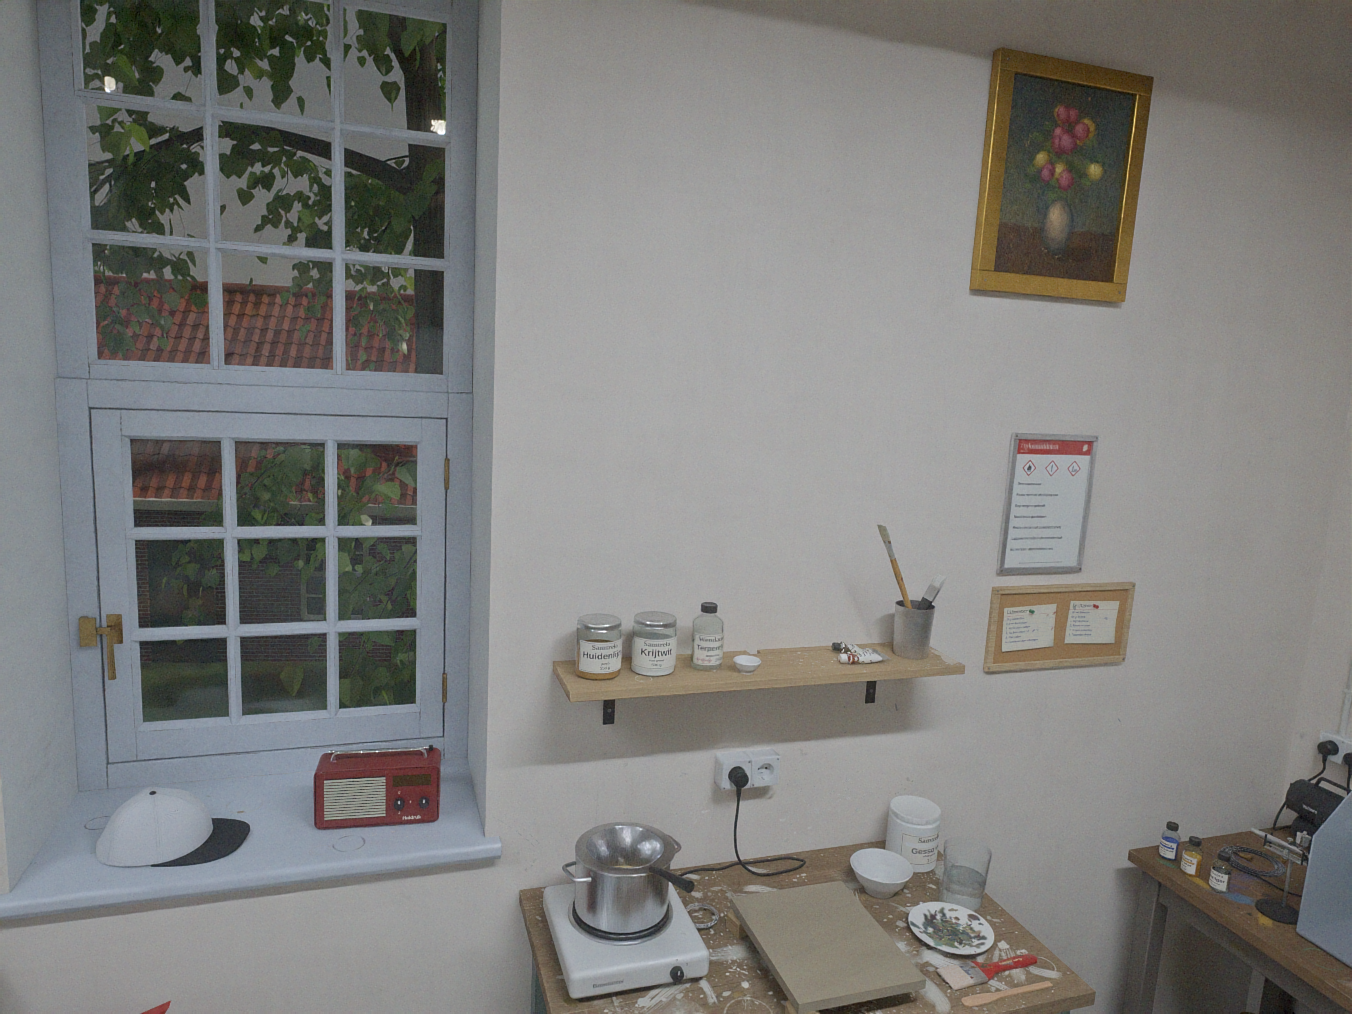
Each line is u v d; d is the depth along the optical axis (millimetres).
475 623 1951
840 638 1958
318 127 1828
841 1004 1473
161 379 1809
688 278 1716
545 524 1708
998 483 2020
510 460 1667
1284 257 2172
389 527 1993
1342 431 2333
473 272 1962
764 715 1930
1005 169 1877
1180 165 2031
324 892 1694
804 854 2000
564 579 1739
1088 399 2060
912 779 2084
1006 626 2084
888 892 1828
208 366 1840
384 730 2052
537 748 1780
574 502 1719
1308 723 2427
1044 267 1948
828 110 1747
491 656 1719
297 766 2002
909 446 1931
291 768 1999
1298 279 2198
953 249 1885
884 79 1773
